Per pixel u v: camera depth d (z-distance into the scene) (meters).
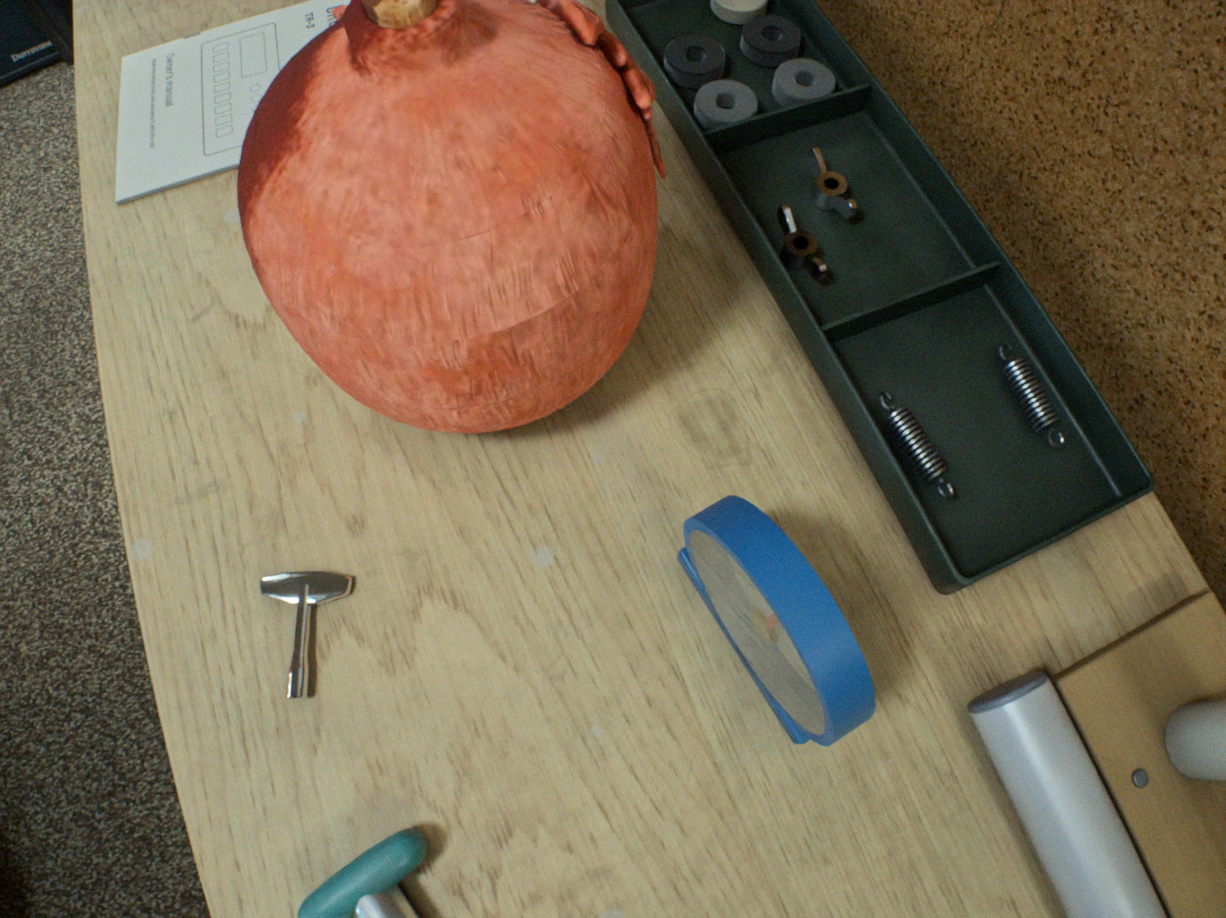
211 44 0.476
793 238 0.401
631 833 0.314
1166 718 0.310
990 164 0.420
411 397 0.296
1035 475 0.367
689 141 0.428
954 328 0.396
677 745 0.327
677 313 0.402
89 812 1.028
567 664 0.339
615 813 0.317
